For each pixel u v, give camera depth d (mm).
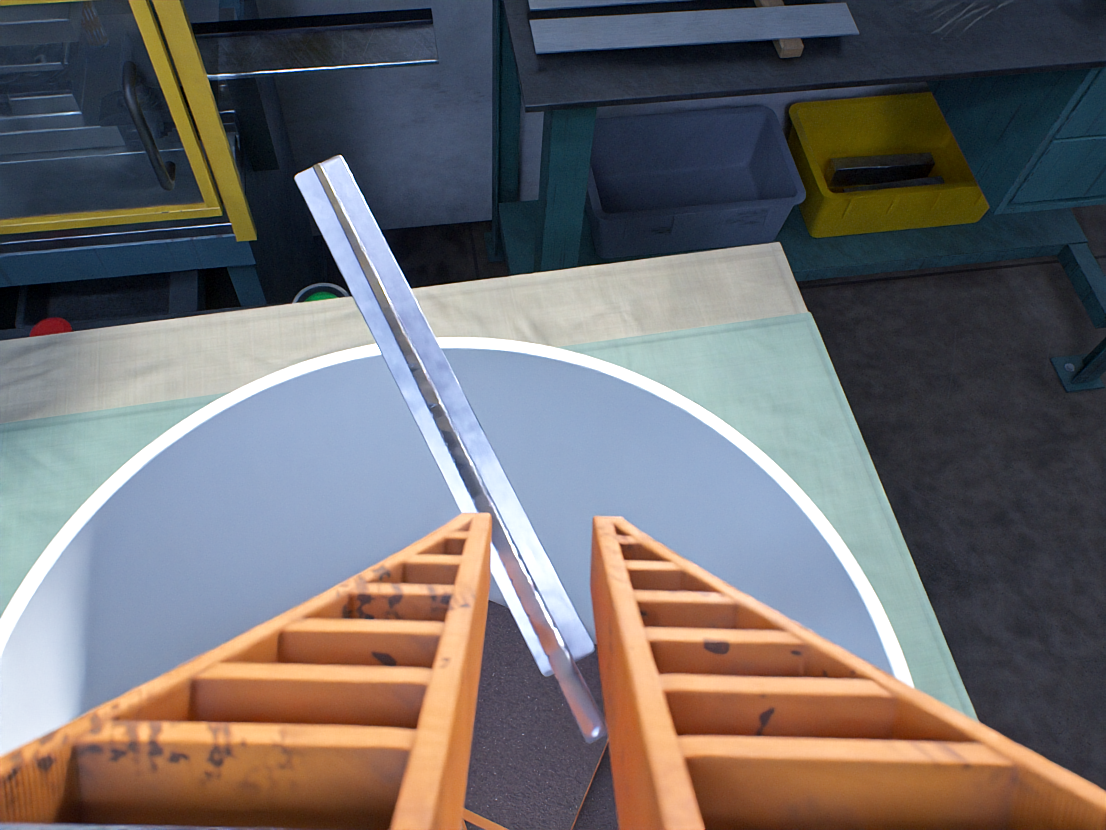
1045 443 1790
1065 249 1832
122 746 67
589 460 419
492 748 509
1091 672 1577
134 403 754
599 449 408
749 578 396
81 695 354
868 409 1810
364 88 1654
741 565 397
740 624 98
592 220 1740
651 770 65
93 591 344
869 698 78
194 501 372
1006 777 67
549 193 1157
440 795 62
